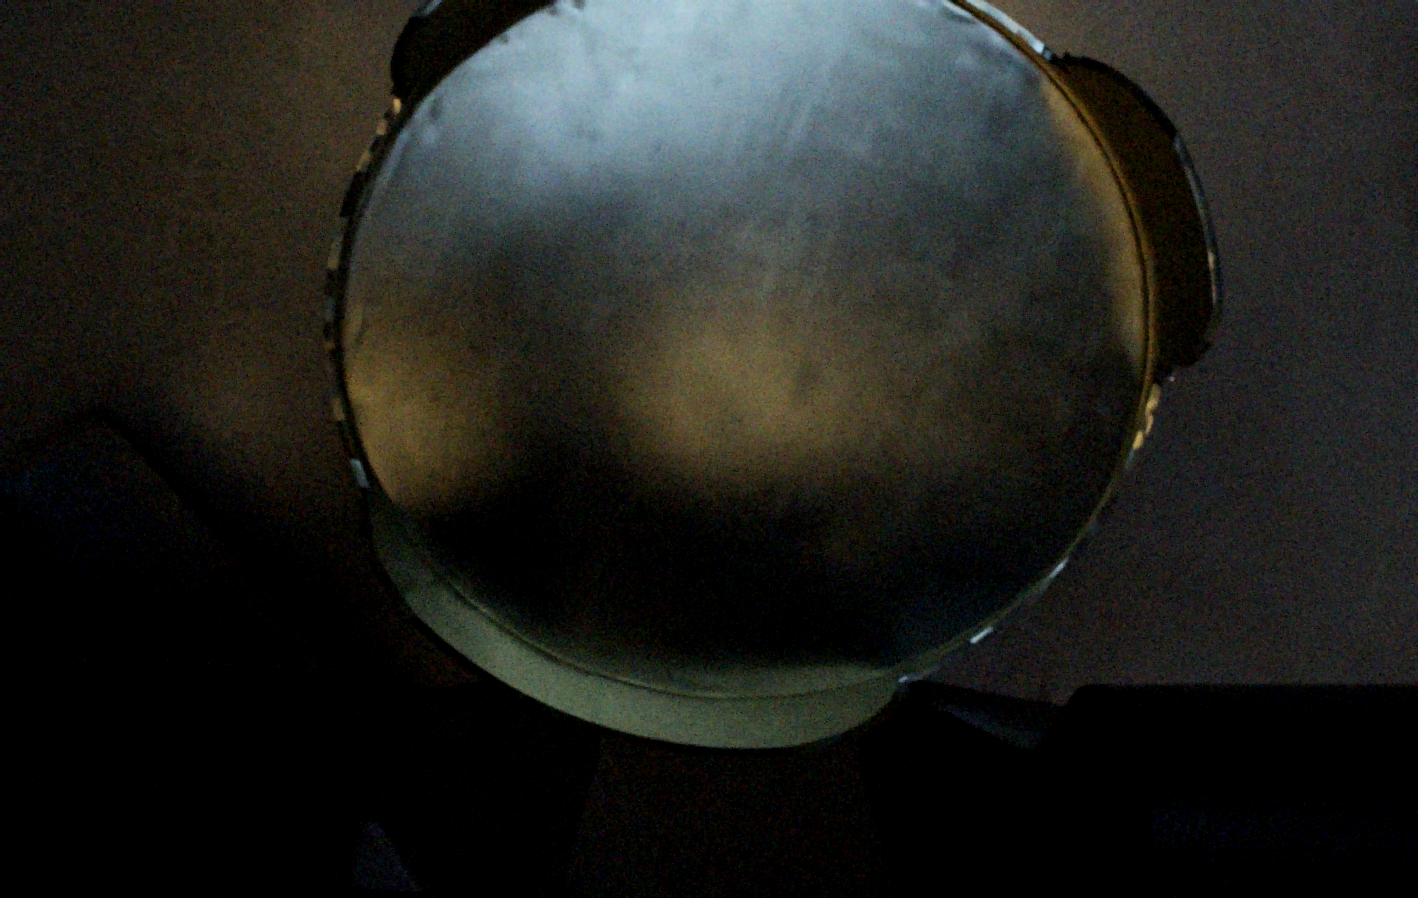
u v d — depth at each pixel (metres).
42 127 0.206
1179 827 0.079
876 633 0.135
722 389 0.133
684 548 0.133
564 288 0.131
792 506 0.133
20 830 0.079
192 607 0.203
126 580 0.194
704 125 0.131
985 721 0.116
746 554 0.134
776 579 0.134
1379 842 0.079
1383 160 0.200
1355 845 0.079
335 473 0.219
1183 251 0.125
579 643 0.134
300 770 0.080
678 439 0.133
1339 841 0.079
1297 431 0.211
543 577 0.133
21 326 0.215
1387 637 0.219
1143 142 0.125
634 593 0.134
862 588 0.134
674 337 0.132
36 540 0.184
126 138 0.206
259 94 0.204
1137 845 0.081
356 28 0.201
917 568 0.134
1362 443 0.211
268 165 0.206
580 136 0.131
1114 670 0.222
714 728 0.126
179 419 0.218
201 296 0.212
